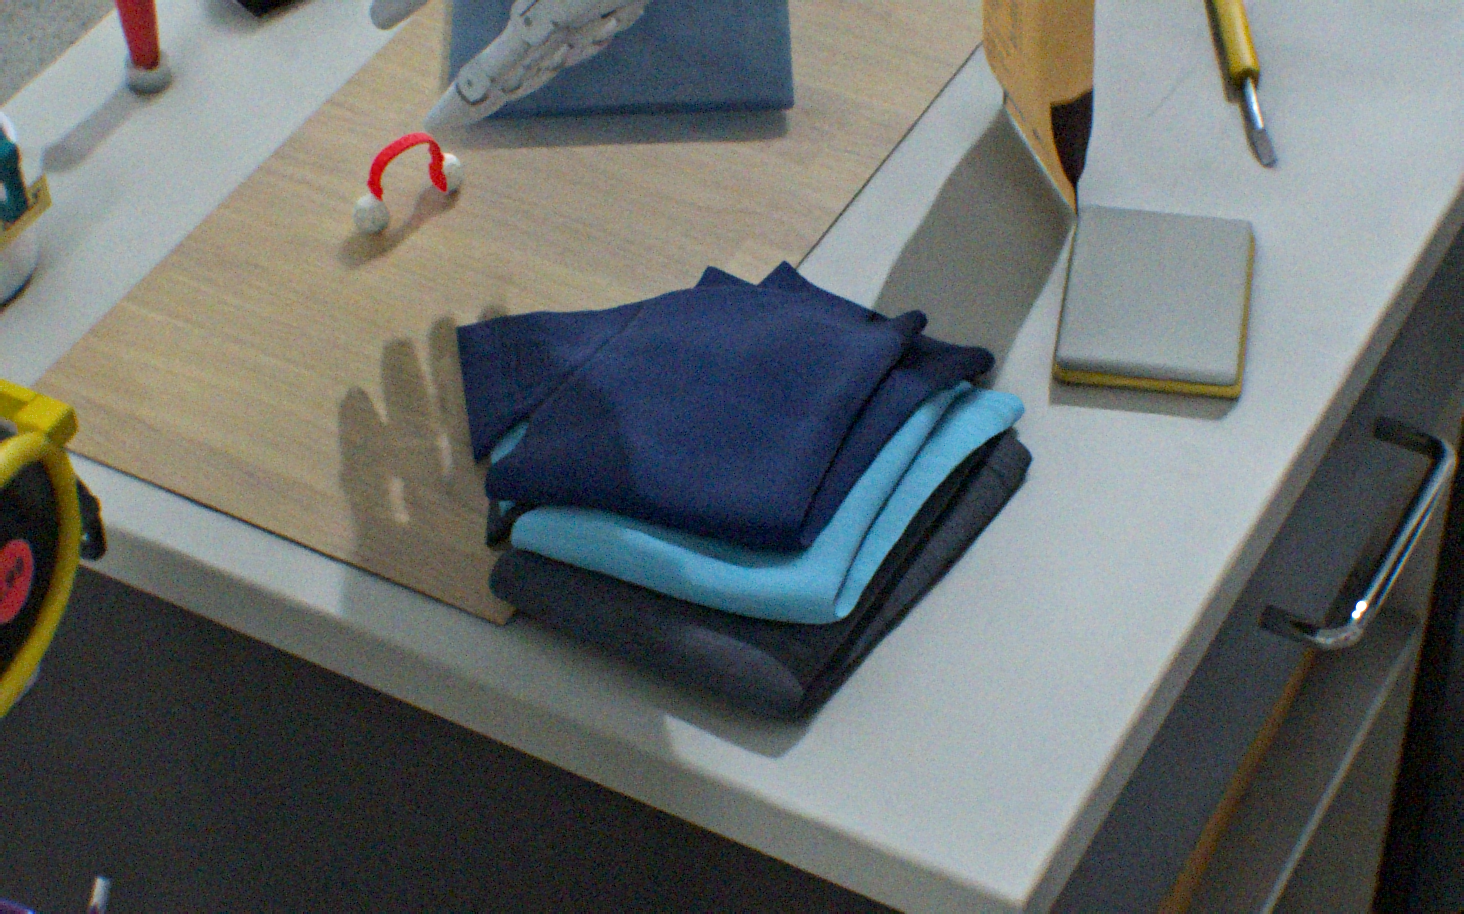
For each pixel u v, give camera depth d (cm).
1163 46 129.2
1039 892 99.2
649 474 107.0
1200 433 112.8
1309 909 188.5
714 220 121.8
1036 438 112.8
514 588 106.4
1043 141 119.8
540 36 107.9
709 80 128.1
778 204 122.4
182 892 128.0
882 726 103.3
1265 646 124.8
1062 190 122.3
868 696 104.2
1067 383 114.9
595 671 105.3
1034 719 103.3
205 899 127.4
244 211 122.8
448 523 110.3
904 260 120.0
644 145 125.2
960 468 109.5
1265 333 116.6
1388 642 167.5
